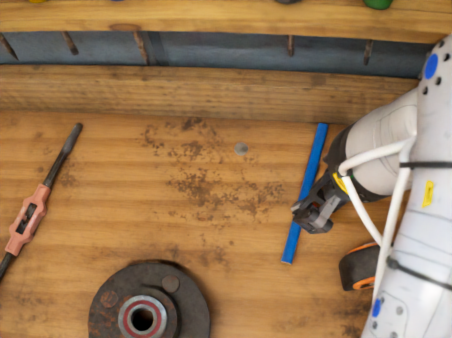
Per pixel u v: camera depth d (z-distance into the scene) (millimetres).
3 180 816
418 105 431
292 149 789
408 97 485
